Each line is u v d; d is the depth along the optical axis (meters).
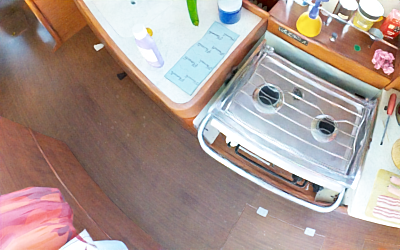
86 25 1.199
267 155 0.603
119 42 0.578
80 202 0.345
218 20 0.837
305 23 0.881
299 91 0.831
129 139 0.870
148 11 0.725
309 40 0.898
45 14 0.778
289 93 0.810
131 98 1.060
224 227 0.752
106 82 1.026
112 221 0.412
